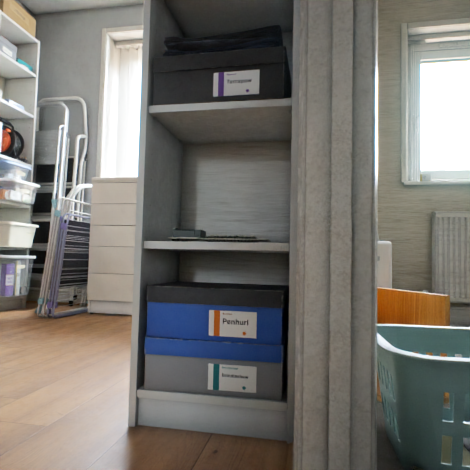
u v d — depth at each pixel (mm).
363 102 624
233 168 1183
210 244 909
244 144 1181
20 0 3201
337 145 617
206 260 1181
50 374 1291
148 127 960
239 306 884
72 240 2593
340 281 604
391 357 744
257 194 1165
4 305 2728
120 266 2595
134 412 908
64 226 2413
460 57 2923
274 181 1158
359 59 630
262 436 863
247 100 915
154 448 807
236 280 1161
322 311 617
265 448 818
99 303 2628
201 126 1049
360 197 616
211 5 1061
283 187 1152
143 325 946
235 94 917
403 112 2760
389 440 869
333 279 606
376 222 639
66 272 2577
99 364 1424
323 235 623
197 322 902
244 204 1170
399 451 764
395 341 977
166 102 952
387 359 784
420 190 2723
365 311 605
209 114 960
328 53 640
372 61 632
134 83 3347
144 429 895
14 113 2876
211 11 1087
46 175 3181
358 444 595
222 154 1192
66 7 3278
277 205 1152
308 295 622
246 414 873
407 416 709
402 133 2753
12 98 3011
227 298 888
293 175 873
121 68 3323
